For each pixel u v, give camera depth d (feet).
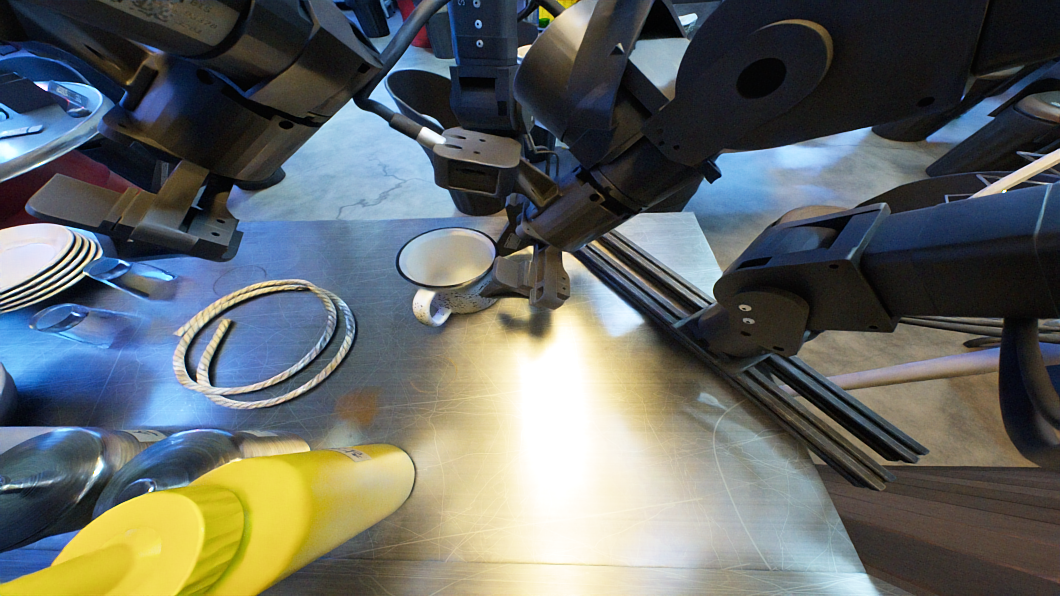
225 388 0.904
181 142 0.462
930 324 0.627
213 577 0.327
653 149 0.499
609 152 0.523
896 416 3.186
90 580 0.269
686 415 0.833
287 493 0.414
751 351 0.754
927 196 2.815
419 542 0.698
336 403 0.893
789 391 2.021
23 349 1.048
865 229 0.465
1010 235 0.339
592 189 0.585
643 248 1.201
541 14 8.810
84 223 0.404
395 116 0.520
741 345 0.746
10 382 0.881
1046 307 0.354
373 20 11.196
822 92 0.314
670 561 0.661
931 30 0.248
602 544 0.683
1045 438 0.244
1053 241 0.315
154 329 1.074
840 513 1.269
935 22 0.245
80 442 0.643
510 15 0.887
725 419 0.823
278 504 0.400
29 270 1.133
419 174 6.163
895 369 1.434
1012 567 0.796
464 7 0.851
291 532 0.393
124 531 0.320
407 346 0.993
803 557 0.656
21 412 0.918
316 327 1.050
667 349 0.948
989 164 4.800
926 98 0.293
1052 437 0.249
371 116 7.779
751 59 0.310
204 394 0.907
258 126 0.463
